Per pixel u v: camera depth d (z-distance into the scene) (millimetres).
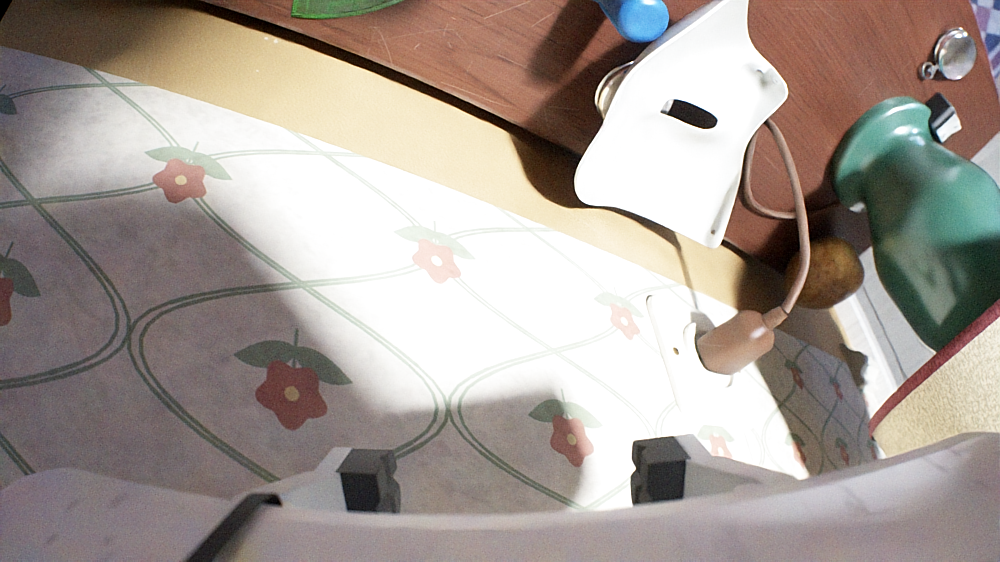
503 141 314
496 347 212
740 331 272
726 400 289
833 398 435
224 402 132
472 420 184
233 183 175
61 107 134
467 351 202
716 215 339
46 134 125
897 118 302
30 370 93
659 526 63
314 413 149
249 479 125
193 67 193
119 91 157
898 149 304
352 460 110
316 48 257
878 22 250
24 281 102
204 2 221
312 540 61
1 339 89
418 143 261
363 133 240
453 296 214
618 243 327
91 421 101
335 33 237
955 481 55
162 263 141
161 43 186
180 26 200
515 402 201
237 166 181
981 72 274
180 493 71
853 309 609
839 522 55
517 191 290
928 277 263
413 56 258
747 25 259
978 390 181
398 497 120
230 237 163
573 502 189
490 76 276
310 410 149
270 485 93
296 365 155
